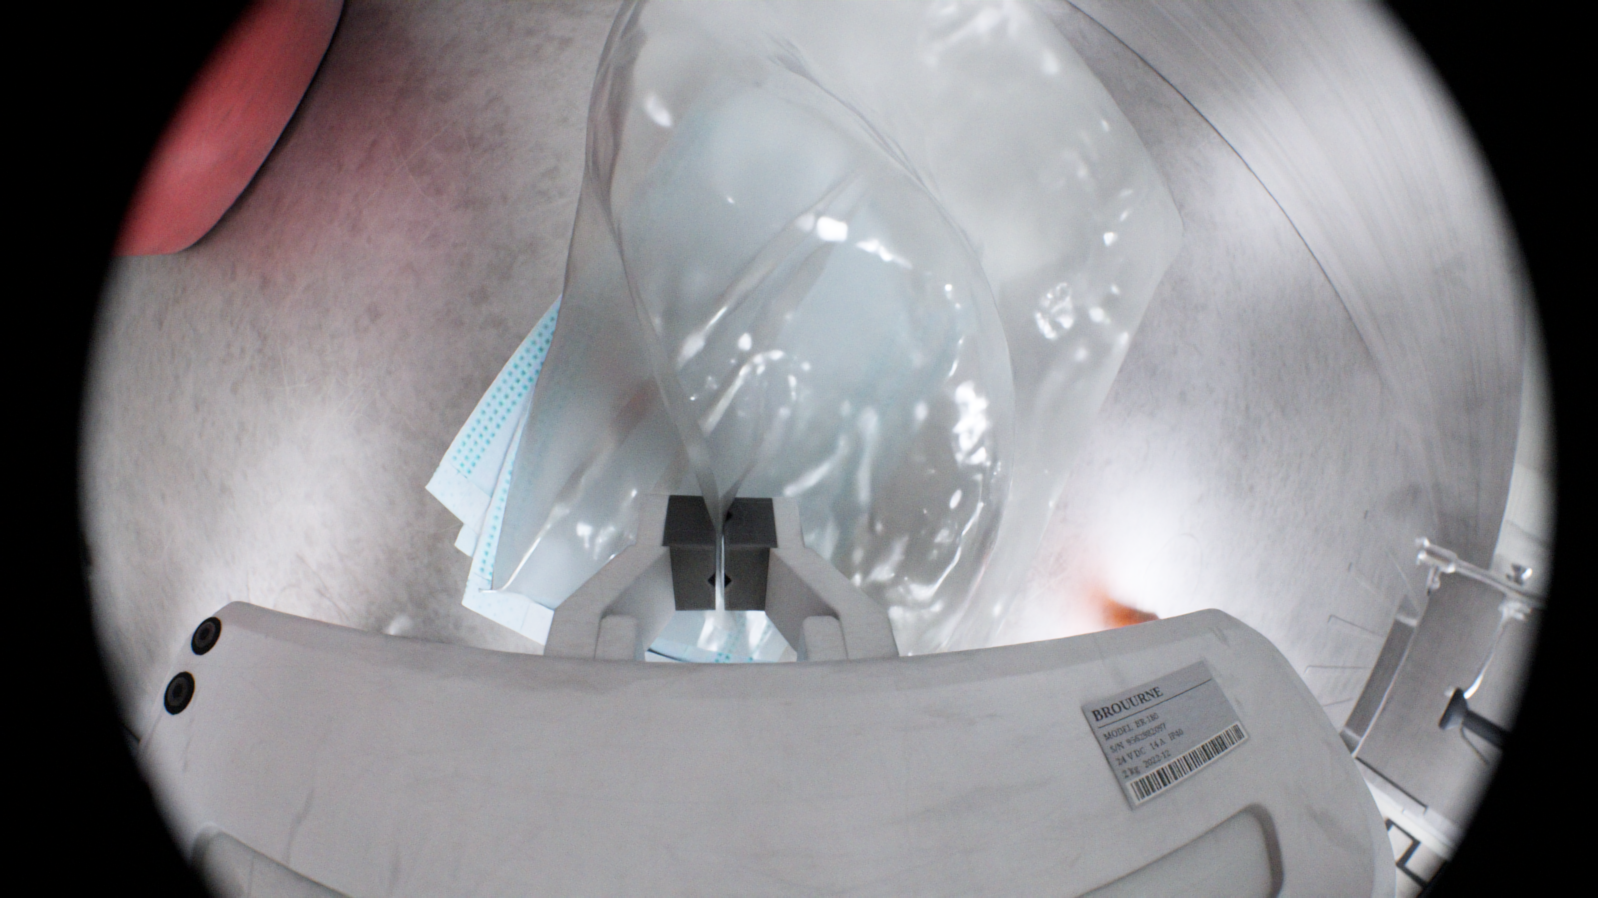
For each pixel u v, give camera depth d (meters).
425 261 0.123
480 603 0.133
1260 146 0.161
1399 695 0.610
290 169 0.095
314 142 0.096
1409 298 0.161
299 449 0.121
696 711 0.055
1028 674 0.064
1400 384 0.245
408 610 0.144
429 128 0.110
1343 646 0.354
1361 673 0.420
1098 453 0.191
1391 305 0.182
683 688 0.058
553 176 0.127
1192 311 0.189
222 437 0.107
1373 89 0.075
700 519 0.097
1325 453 0.248
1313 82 0.098
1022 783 0.051
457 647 0.056
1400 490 0.332
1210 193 0.179
